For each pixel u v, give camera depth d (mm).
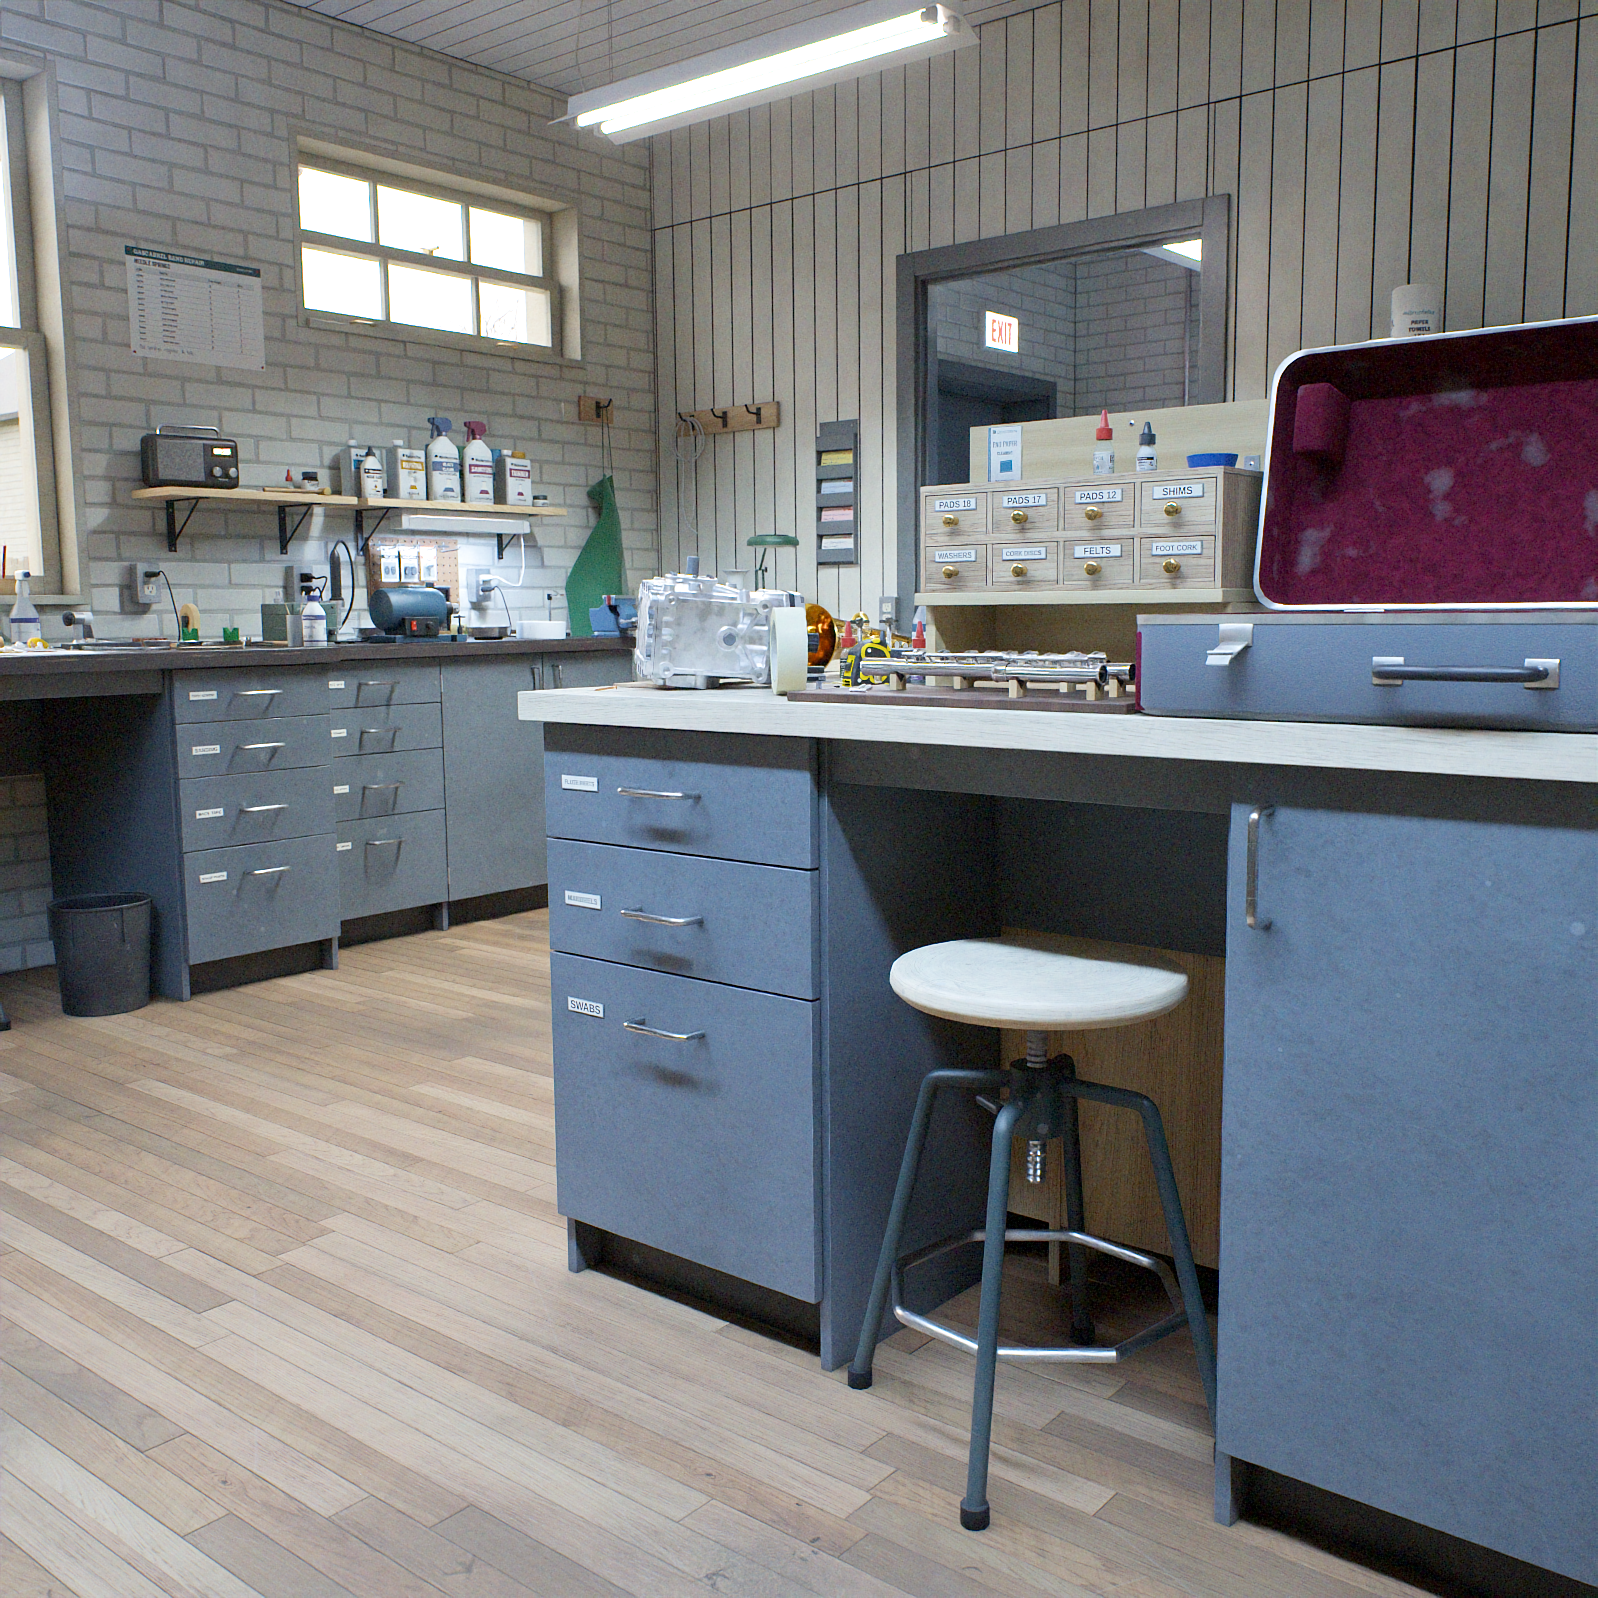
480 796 4816
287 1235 2454
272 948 4093
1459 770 1380
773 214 5554
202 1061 3408
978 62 4966
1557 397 1682
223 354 4631
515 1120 2992
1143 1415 1885
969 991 1687
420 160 5117
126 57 4354
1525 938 1387
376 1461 1800
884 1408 1906
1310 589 1837
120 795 4038
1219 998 2040
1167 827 2038
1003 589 1966
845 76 3925
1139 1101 1765
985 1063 2232
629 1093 2159
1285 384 1820
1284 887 1525
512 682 4883
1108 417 2035
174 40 4458
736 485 5789
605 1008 2174
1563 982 1370
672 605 2135
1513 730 1361
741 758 1965
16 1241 2442
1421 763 1400
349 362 4965
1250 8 4397
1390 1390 1507
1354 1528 1618
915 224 5176
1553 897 1369
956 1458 1793
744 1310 2156
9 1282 2293
